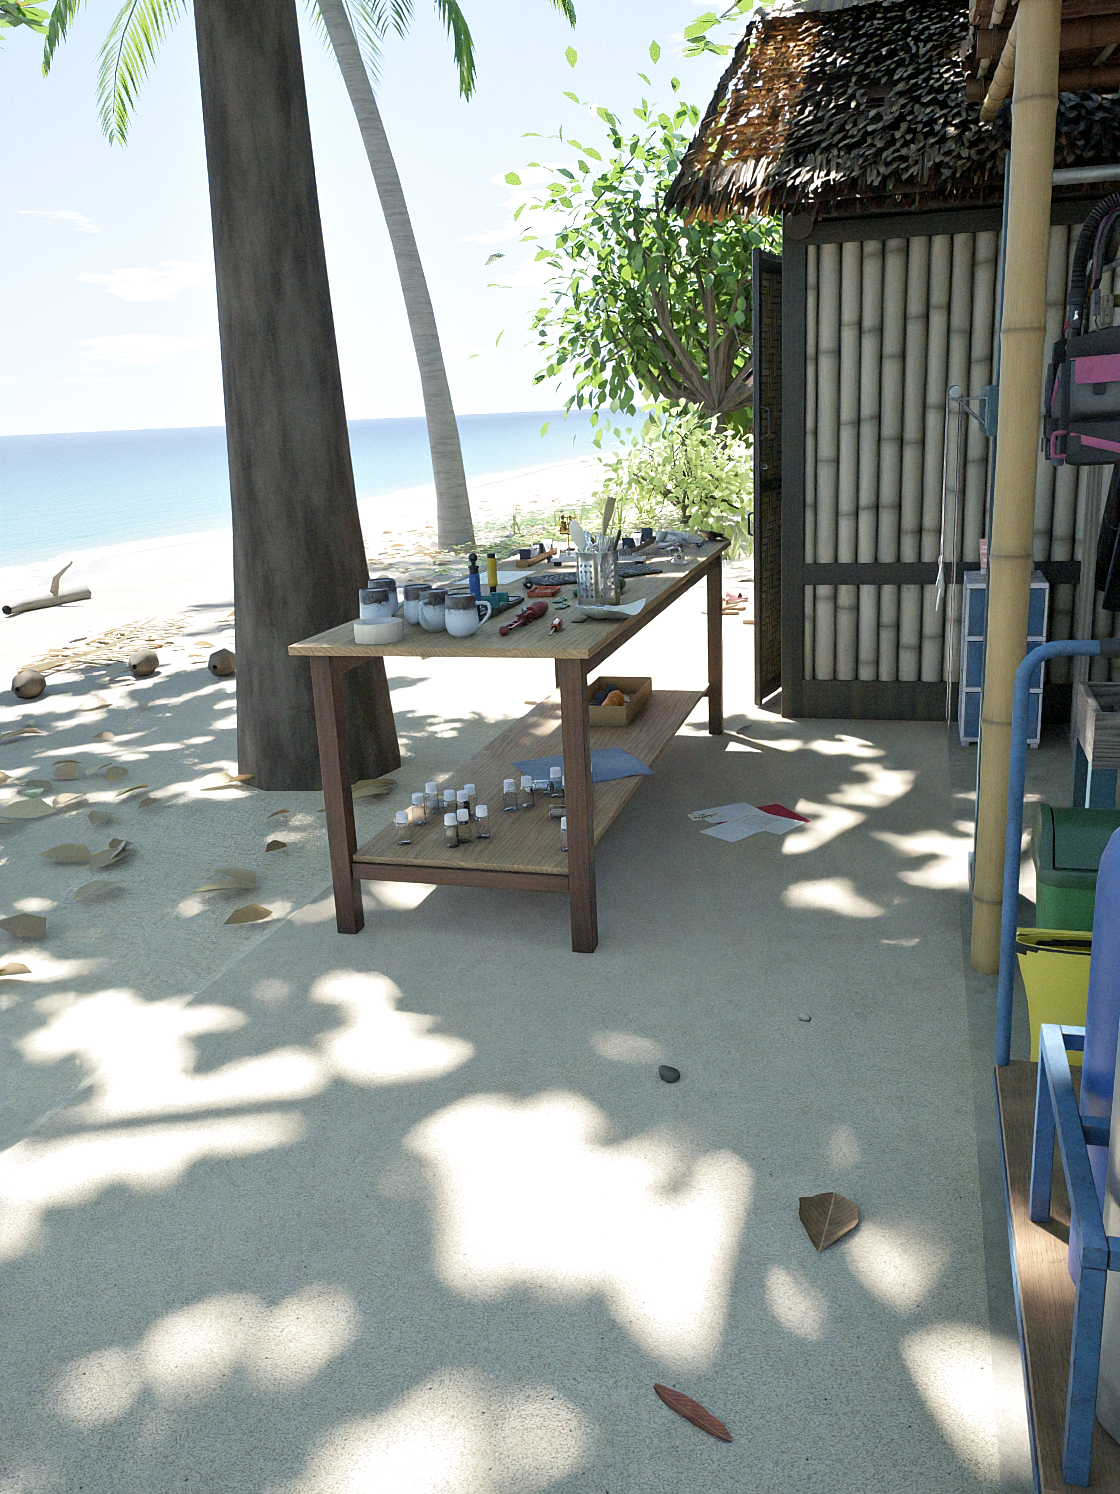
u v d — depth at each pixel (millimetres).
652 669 6417
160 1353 1834
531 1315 1877
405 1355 1808
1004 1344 1775
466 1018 2807
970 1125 2310
